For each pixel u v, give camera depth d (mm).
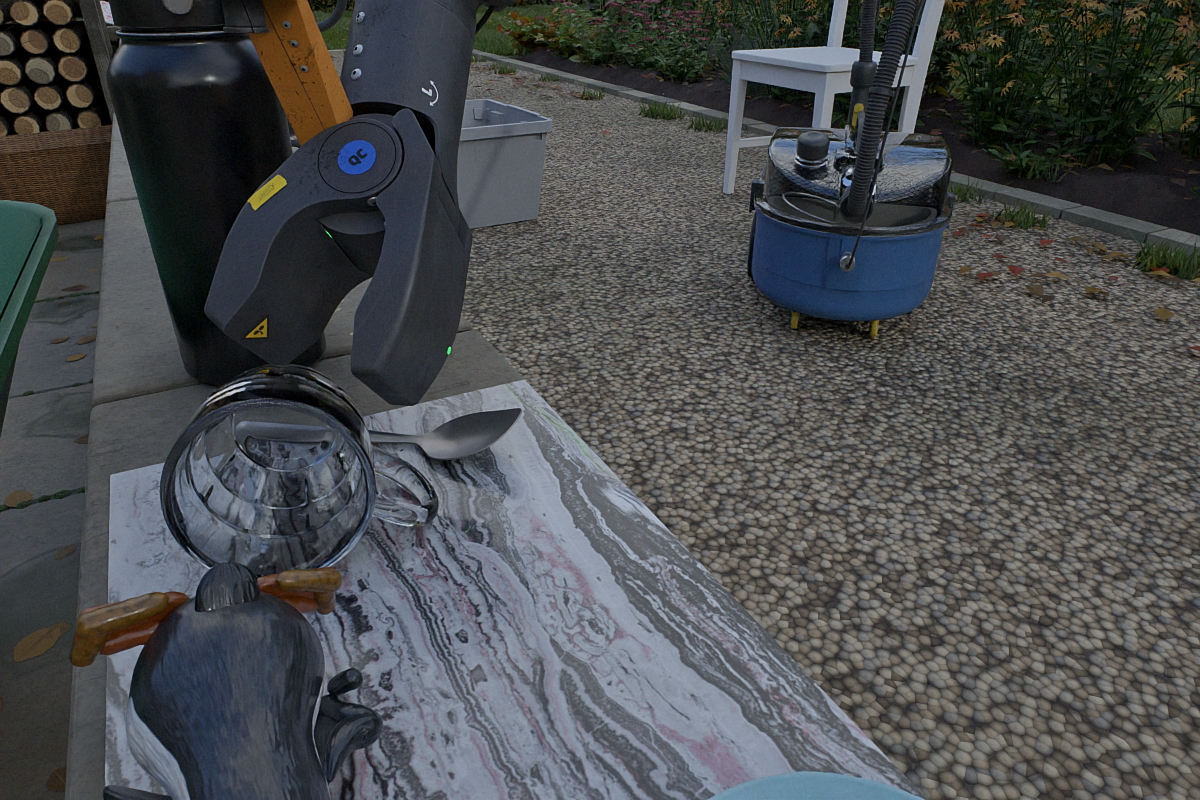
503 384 506
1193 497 1181
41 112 3142
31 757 899
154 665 234
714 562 1053
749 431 1346
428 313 375
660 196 2681
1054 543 1087
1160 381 1511
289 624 256
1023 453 1287
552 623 324
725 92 4364
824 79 2211
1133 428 1357
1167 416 1393
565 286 1940
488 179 2290
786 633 942
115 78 418
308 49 341
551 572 351
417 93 390
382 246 384
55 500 1330
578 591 340
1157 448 1301
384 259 354
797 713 285
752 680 298
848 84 2266
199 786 213
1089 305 1846
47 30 3046
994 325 1741
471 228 2344
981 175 2907
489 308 1816
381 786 259
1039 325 1742
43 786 867
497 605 333
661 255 2145
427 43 398
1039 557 1062
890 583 1017
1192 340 1676
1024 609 976
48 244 714
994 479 1222
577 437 450
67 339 1899
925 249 1536
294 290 390
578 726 280
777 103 3919
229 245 364
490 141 2233
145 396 492
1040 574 1032
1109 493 1190
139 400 488
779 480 1219
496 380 512
